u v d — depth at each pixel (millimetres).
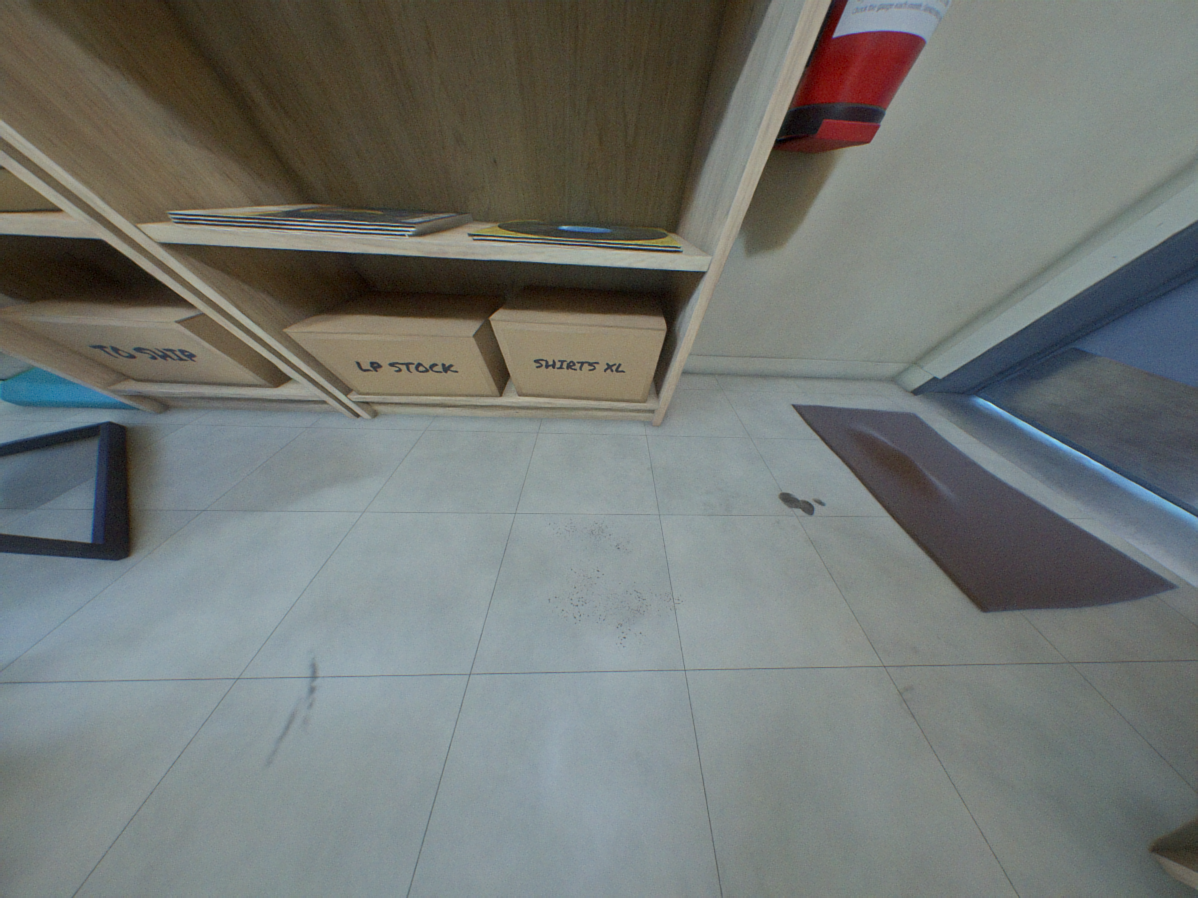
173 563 440
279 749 304
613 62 406
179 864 251
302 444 645
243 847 259
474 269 664
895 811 294
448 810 280
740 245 639
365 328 510
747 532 532
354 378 598
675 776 304
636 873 259
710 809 289
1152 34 399
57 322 501
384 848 263
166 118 368
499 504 551
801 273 695
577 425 747
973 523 567
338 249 372
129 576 423
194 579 424
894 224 604
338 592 421
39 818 265
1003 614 445
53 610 387
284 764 297
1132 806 304
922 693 367
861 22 326
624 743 320
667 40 390
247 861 254
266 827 268
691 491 599
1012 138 490
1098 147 501
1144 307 643
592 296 617
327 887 247
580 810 284
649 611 423
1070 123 475
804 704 353
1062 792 309
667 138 474
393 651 372
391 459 624
